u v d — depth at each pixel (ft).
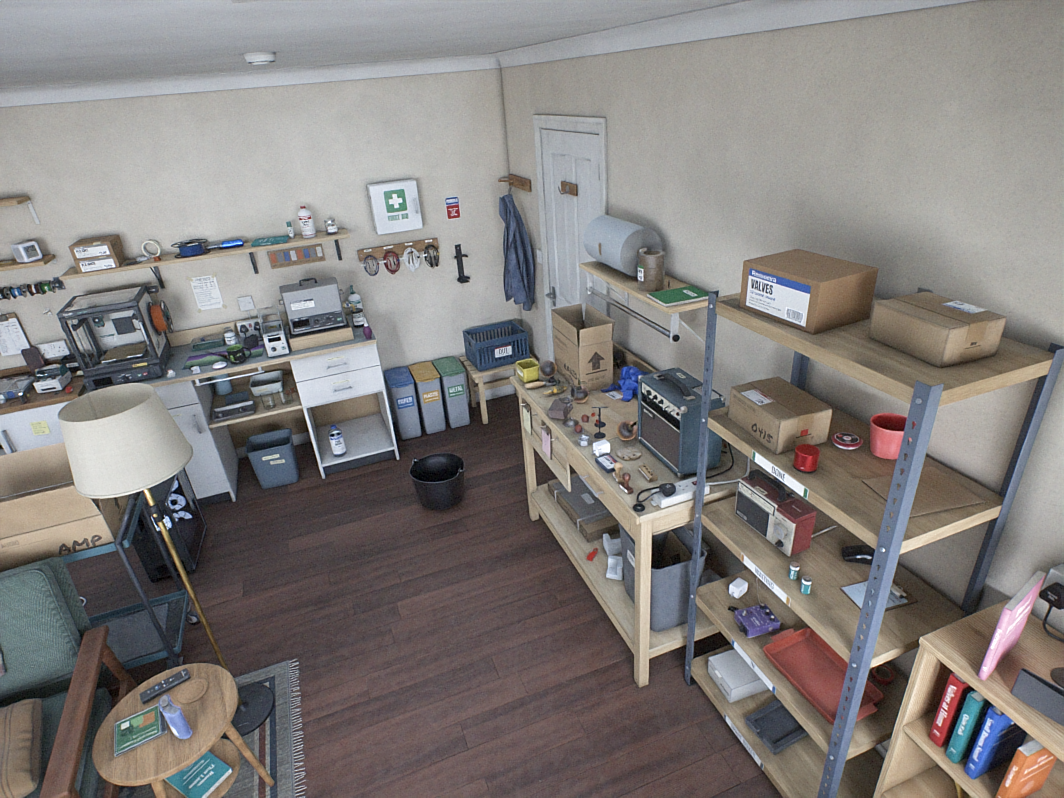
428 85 12.887
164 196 12.070
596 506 10.630
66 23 3.837
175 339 13.131
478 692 8.574
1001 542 5.176
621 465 7.534
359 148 12.920
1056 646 4.735
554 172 11.904
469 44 9.322
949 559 5.679
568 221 11.791
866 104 5.407
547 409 9.412
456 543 11.387
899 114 5.147
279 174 12.602
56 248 11.810
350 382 12.895
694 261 8.295
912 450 4.218
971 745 4.987
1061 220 4.244
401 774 7.636
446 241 14.358
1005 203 4.547
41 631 7.207
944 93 4.773
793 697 6.334
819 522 6.775
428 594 10.300
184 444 6.737
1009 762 5.004
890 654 5.292
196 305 13.065
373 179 13.261
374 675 8.957
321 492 13.189
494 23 6.248
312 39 6.291
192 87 11.500
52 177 11.350
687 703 8.185
